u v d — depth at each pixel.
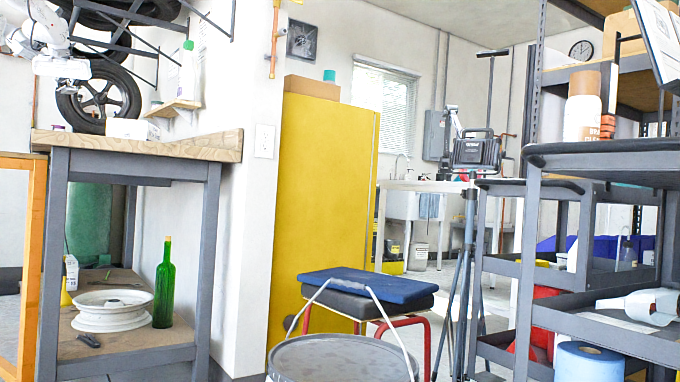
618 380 0.836
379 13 4.736
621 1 2.241
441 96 5.333
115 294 1.837
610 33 1.897
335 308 1.403
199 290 1.539
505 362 1.475
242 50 1.595
